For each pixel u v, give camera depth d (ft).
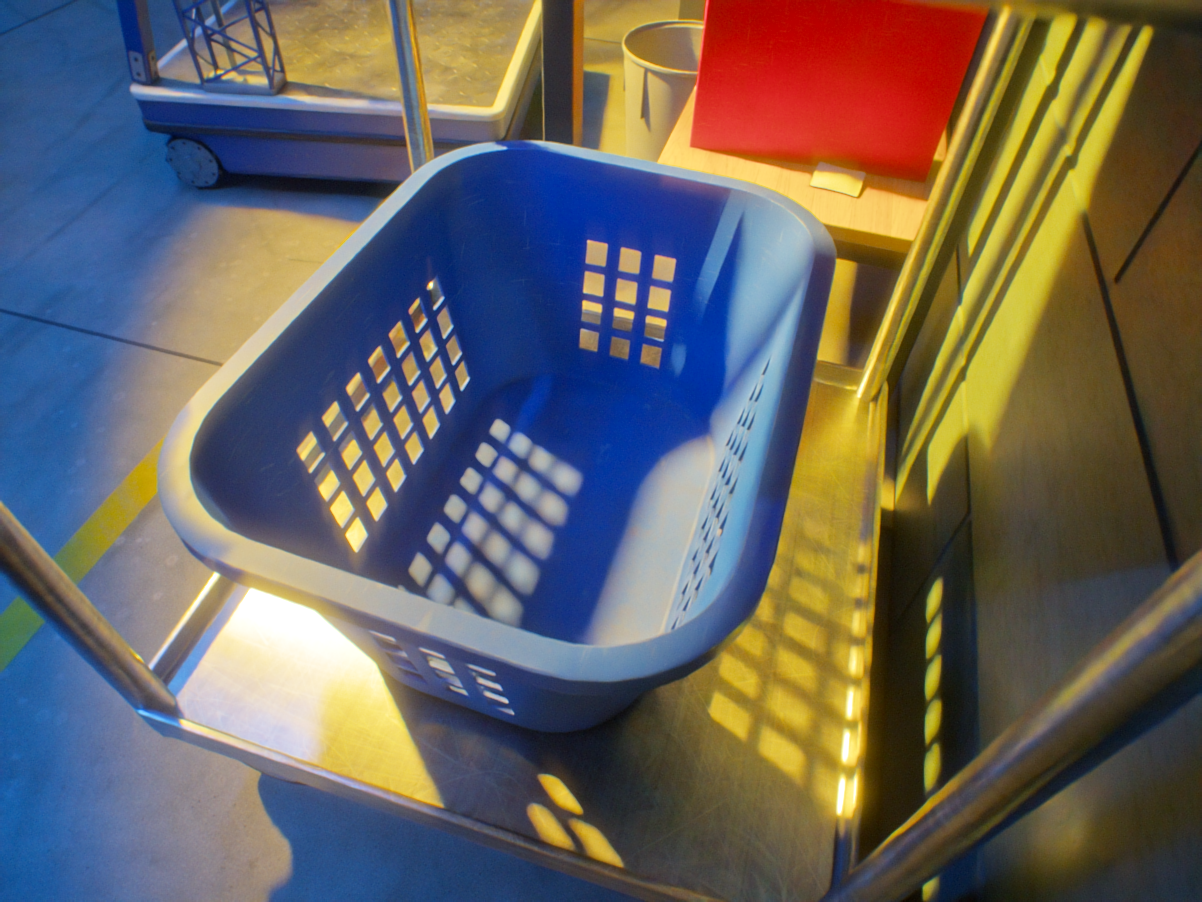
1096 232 1.707
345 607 1.254
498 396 2.662
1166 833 1.002
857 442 2.596
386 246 2.016
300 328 1.752
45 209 4.252
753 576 1.319
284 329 1.706
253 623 2.068
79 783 2.241
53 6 6.260
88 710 2.386
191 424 1.506
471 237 2.371
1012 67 1.876
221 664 1.986
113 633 1.646
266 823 2.190
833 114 2.840
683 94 3.891
